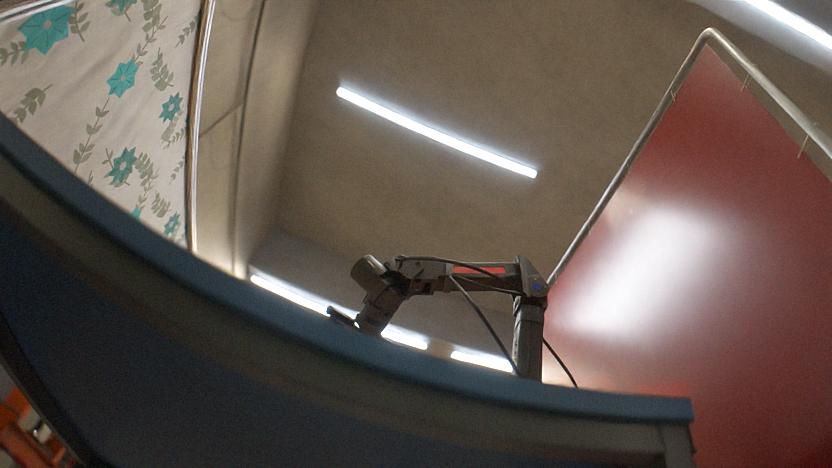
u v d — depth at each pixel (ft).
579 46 14.806
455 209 15.878
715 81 3.586
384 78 14.095
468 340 15.381
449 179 15.477
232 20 8.064
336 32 13.422
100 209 0.702
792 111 2.511
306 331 0.864
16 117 0.952
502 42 14.384
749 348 1.880
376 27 13.605
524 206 16.245
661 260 3.028
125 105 1.768
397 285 2.277
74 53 1.290
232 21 8.076
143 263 0.709
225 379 0.872
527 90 14.956
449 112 14.763
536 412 1.017
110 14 1.503
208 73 7.623
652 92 15.660
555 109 15.295
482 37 14.240
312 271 14.234
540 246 16.920
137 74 1.837
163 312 0.651
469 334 15.696
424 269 2.425
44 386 0.834
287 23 11.152
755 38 15.708
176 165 2.479
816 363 1.507
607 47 14.959
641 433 1.074
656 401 1.195
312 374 0.785
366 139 14.580
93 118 1.495
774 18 12.786
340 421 0.973
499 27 14.237
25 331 0.723
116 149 1.731
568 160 15.932
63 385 0.838
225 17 7.728
